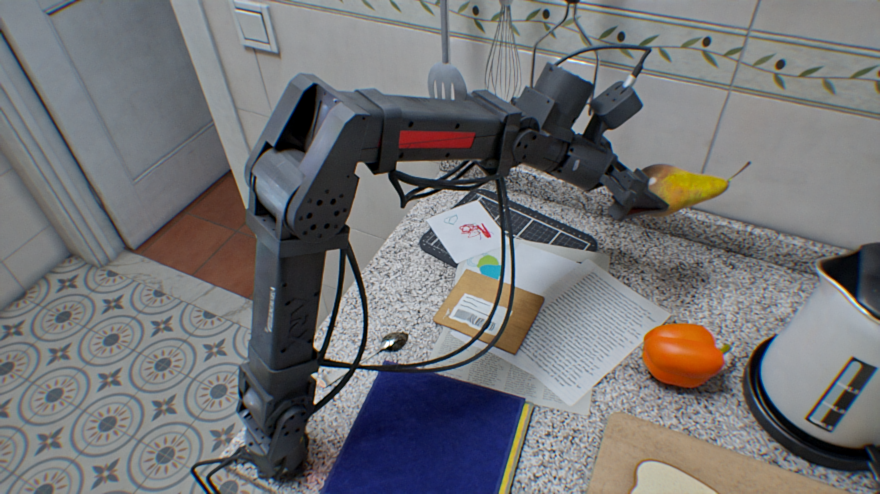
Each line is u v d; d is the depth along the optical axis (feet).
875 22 2.224
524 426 2.472
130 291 7.116
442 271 3.102
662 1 2.505
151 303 6.976
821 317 2.125
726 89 2.629
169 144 7.541
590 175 2.440
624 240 3.189
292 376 2.077
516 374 2.670
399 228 3.331
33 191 6.811
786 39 2.392
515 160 2.231
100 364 6.435
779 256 2.984
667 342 2.474
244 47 3.785
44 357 6.532
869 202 2.671
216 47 3.894
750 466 2.293
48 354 6.556
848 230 2.800
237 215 7.927
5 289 6.976
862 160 2.567
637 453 2.348
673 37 2.581
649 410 2.525
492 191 3.501
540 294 2.950
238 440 2.522
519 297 2.919
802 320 2.231
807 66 2.422
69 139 6.393
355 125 1.602
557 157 2.379
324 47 3.491
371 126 1.713
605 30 2.692
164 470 5.600
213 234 7.704
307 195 1.626
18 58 5.783
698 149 2.869
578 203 3.332
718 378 2.611
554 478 2.351
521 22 2.845
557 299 2.926
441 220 3.342
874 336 1.965
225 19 3.699
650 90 2.783
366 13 3.204
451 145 1.983
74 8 6.012
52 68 5.974
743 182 2.877
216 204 8.095
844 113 2.479
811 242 2.894
